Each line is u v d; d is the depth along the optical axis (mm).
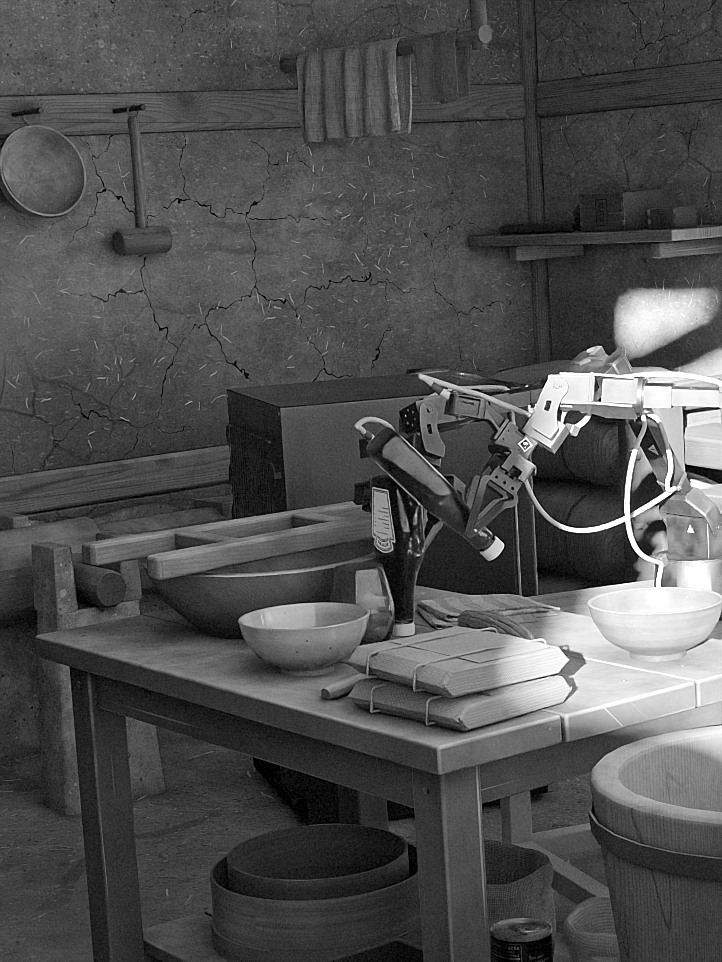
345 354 5308
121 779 2880
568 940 2537
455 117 5444
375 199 5329
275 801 4133
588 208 5153
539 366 5281
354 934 2763
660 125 5239
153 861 3800
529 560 3952
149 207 4938
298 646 2485
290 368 5211
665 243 4982
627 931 2138
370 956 2659
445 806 2229
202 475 5062
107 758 2864
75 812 4125
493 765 2281
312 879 2772
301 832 3013
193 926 2974
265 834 2988
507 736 2228
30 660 4576
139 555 2800
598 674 2447
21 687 4567
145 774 4218
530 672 2265
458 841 2243
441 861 2242
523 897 2649
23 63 4718
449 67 4601
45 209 4675
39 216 4602
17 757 4569
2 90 4692
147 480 4972
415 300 5428
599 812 2143
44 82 4752
